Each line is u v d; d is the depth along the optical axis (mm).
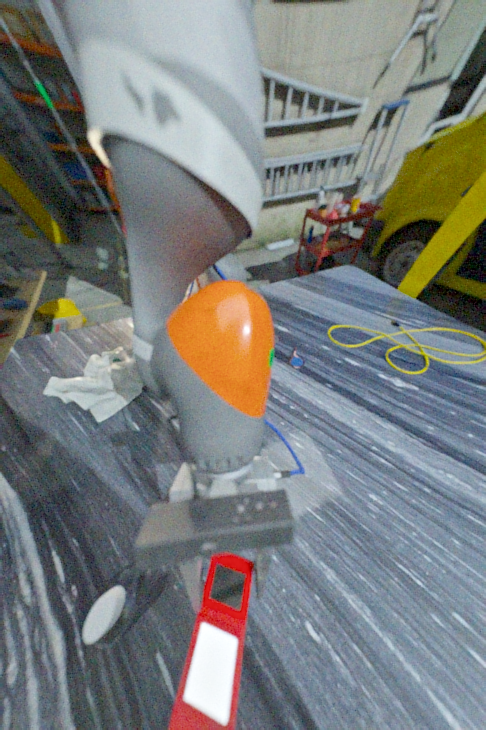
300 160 2909
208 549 150
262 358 185
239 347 166
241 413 183
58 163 4129
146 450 490
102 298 2586
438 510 416
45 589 366
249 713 298
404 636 330
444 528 401
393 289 942
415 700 307
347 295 921
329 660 316
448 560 377
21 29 3525
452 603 351
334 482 441
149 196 147
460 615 345
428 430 515
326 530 392
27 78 3863
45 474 467
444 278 2048
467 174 1782
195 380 169
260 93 161
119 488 442
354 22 2522
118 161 145
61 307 2205
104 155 180
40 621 349
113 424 535
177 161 135
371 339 723
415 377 619
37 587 368
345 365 654
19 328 1243
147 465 469
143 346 197
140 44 122
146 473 458
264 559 238
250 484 214
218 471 205
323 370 642
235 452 189
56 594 361
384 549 379
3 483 463
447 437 505
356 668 314
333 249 2215
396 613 340
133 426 530
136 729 298
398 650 324
